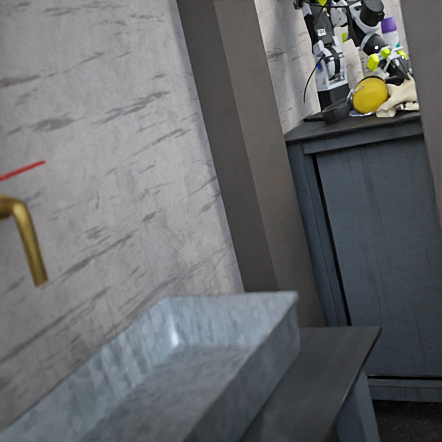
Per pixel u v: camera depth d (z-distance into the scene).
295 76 1.600
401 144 1.357
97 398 0.807
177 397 0.809
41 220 0.811
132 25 1.036
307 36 1.704
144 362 0.898
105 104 0.953
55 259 0.824
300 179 1.434
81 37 0.923
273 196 1.235
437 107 0.873
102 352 0.832
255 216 1.190
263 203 1.195
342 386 0.735
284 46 1.564
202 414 0.610
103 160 0.933
